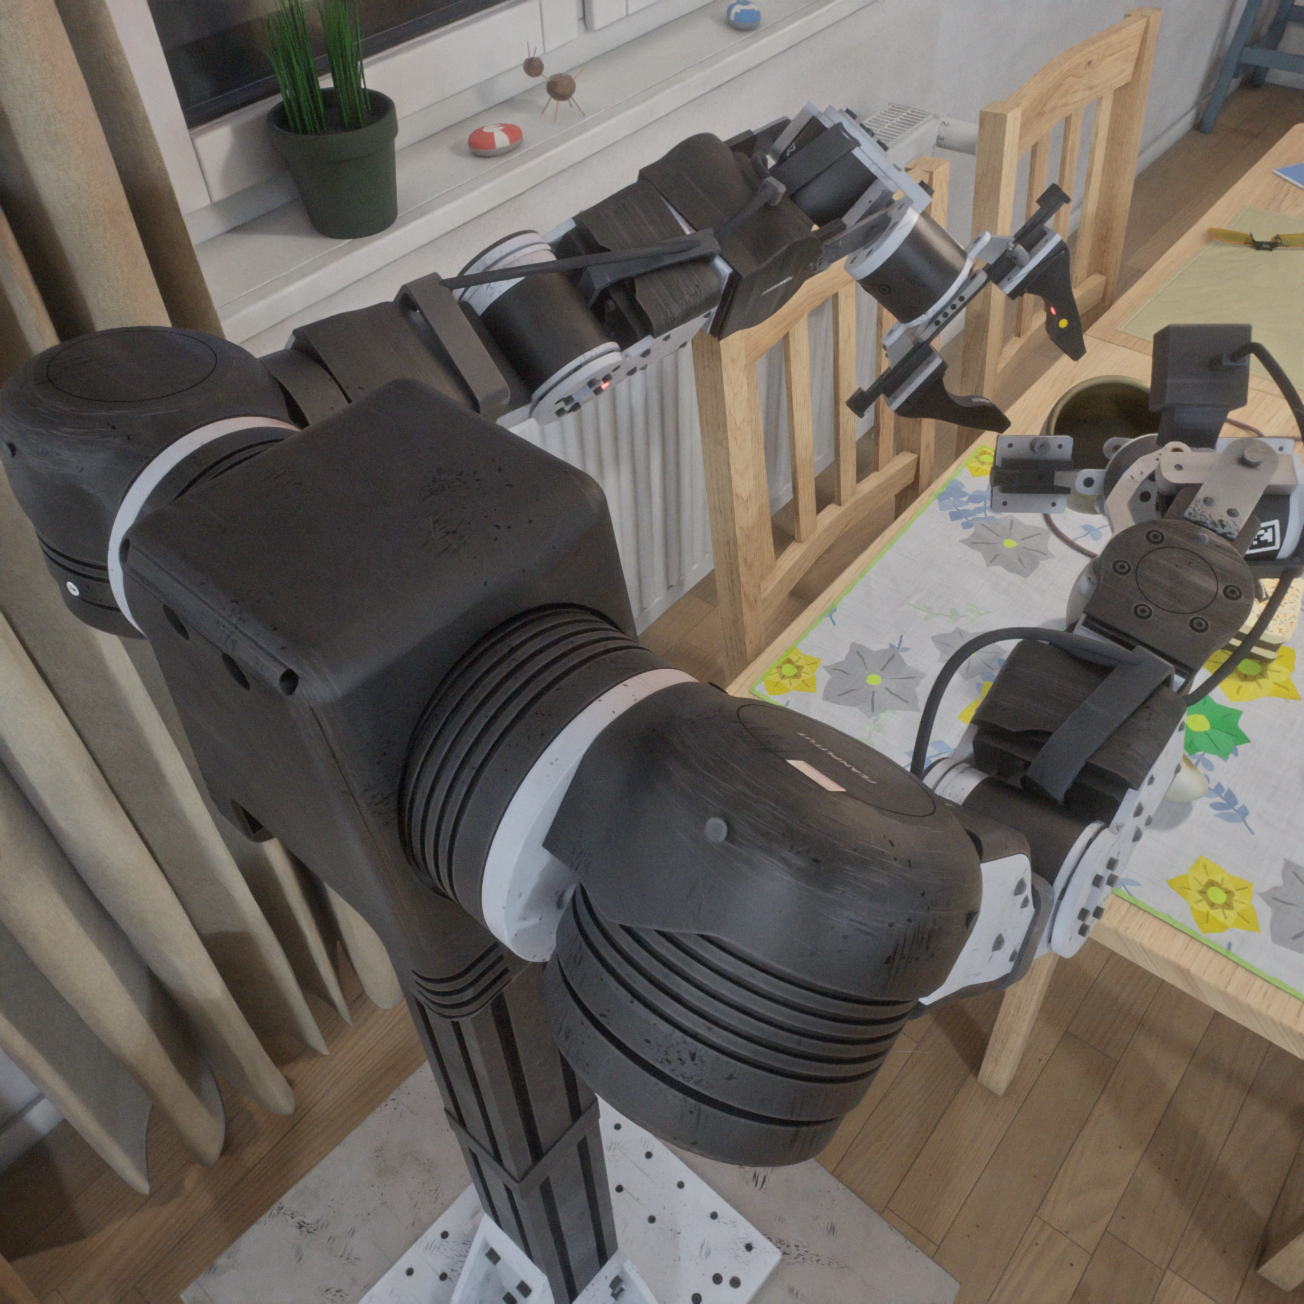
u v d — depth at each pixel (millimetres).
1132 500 633
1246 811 871
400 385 394
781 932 274
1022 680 522
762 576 1304
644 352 618
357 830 339
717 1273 901
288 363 495
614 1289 843
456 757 327
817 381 1984
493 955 394
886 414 1396
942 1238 1365
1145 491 632
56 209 766
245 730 358
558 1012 314
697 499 1836
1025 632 496
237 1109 1495
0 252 744
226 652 323
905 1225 1375
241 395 442
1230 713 936
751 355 1113
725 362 1059
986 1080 1476
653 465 1692
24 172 763
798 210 664
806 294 1166
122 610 431
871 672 978
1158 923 810
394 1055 1537
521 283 586
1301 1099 1466
